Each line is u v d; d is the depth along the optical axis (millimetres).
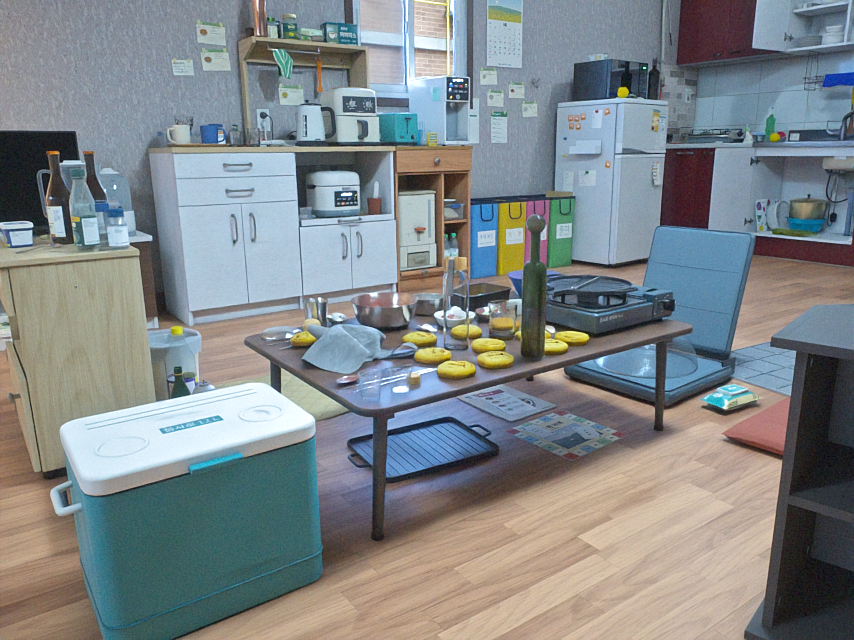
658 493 1648
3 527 1527
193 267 3227
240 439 1173
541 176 5068
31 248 1793
